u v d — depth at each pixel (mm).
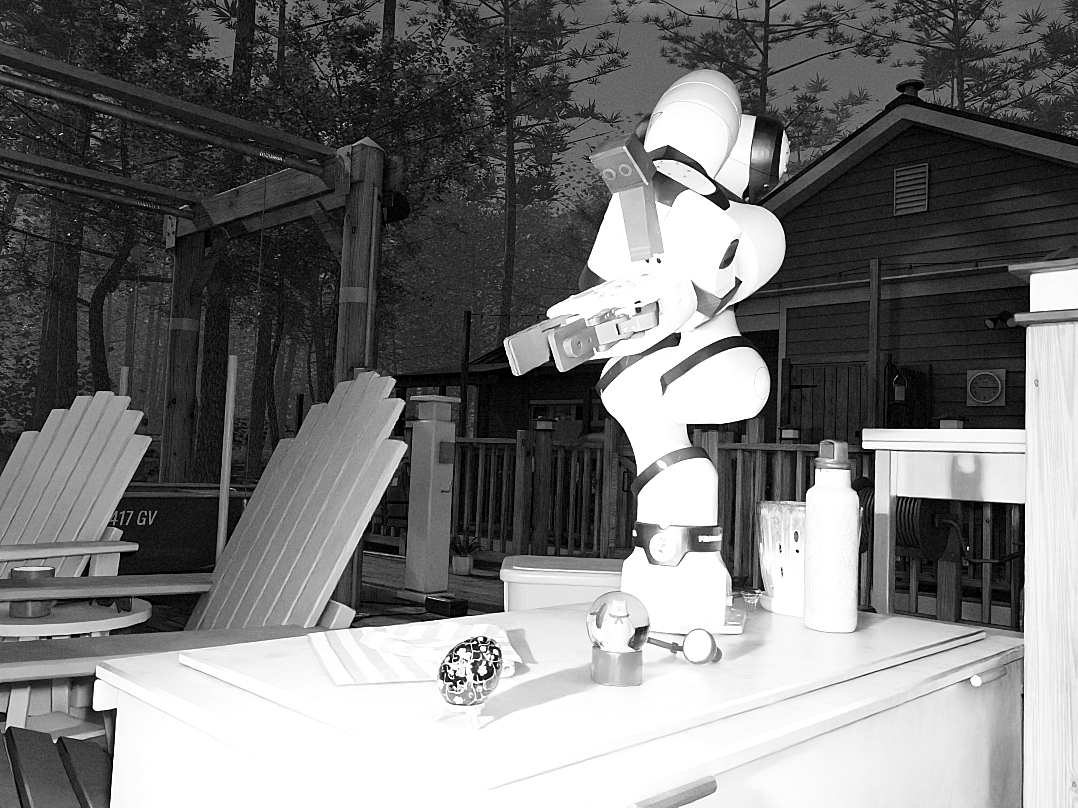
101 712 2496
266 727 777
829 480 1300
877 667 1096
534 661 1012
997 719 1270
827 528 1284
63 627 1830
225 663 941
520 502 6501
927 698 1100
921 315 10225
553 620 1279
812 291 11130
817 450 4954
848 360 9574
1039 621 1215
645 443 1267
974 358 9791
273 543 1666
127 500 4557
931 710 1108
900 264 10437
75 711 2430
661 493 1243
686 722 819
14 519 2669
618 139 800
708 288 822
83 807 1390
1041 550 1220
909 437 2199
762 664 1047
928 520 4223
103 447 2667
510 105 26933
